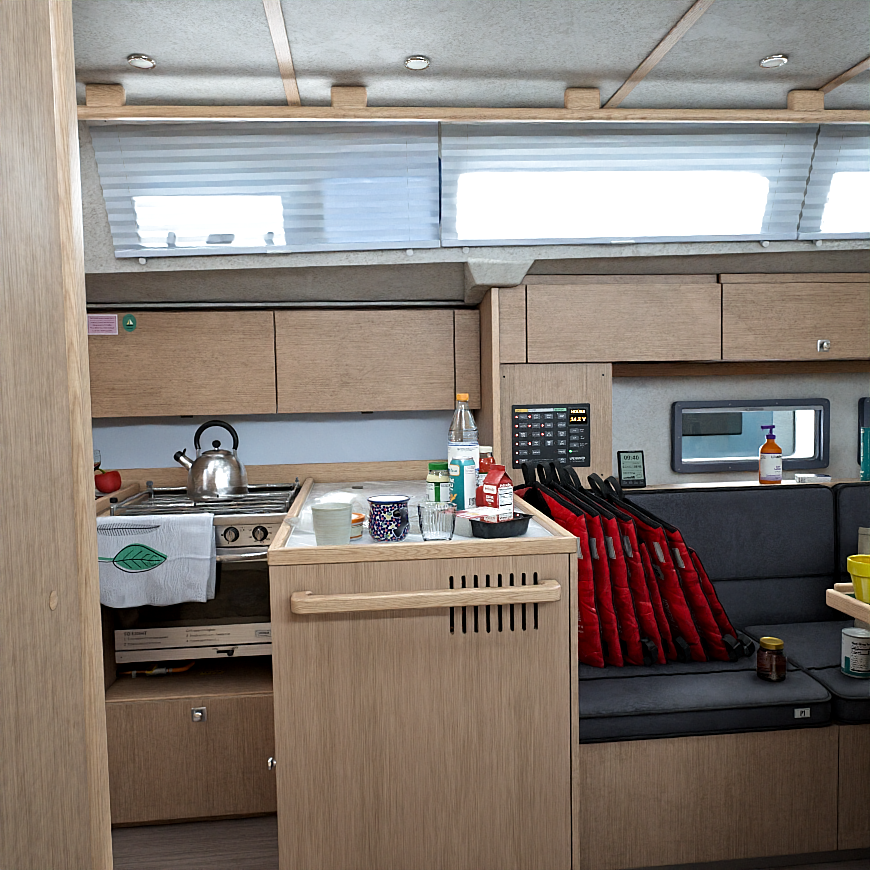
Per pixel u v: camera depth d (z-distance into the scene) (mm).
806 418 2996
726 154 2124
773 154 2134
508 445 2398
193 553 2049
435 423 2751
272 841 2055
